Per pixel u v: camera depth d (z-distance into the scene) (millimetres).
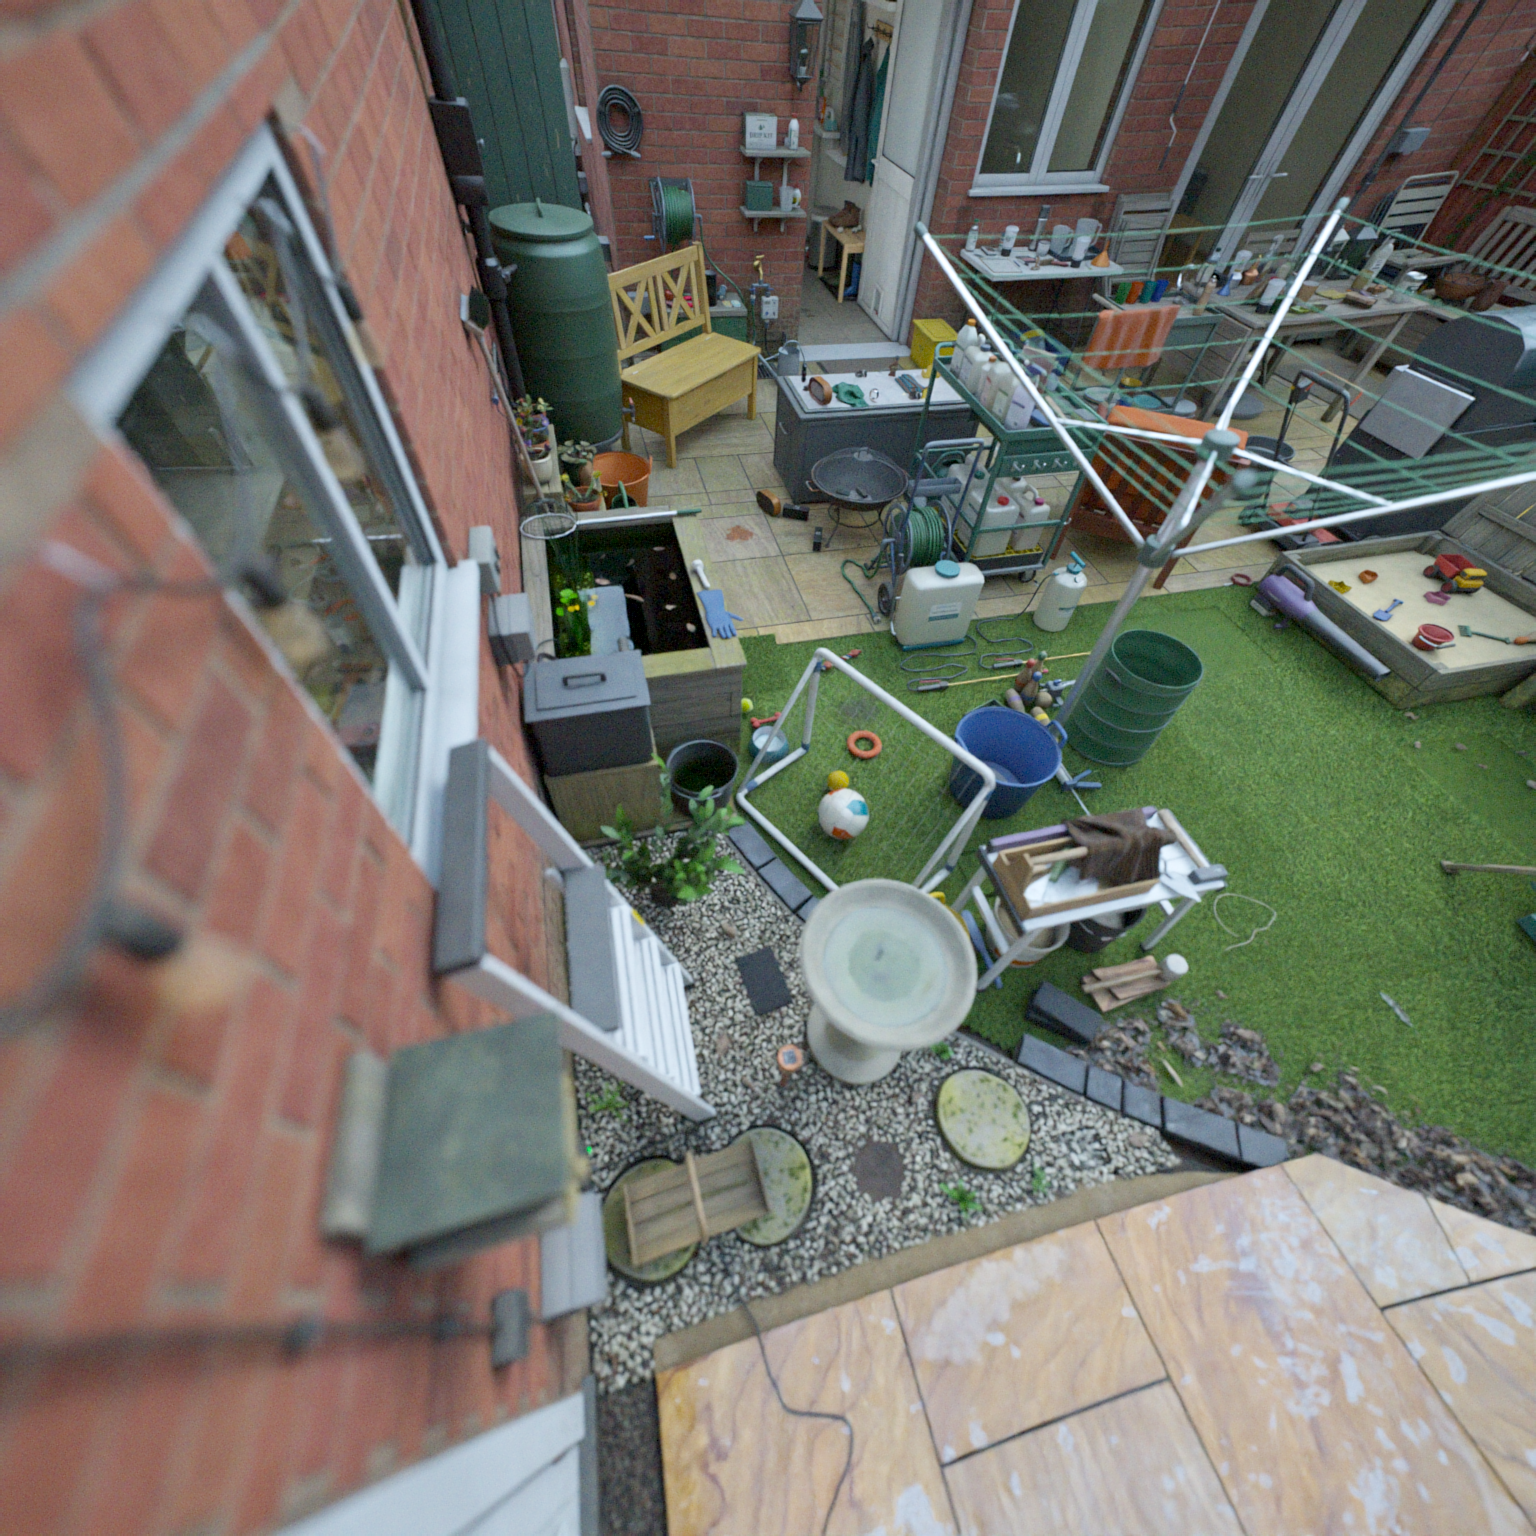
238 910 566
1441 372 3764
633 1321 1747
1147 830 2020
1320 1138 2132
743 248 5073
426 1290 821
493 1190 685
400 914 902
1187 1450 1668
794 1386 1674
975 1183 1970
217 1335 467
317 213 1128
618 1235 1844
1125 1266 1859
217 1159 506
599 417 3888
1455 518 3978
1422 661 3297
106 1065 427
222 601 617
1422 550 4056
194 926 517
